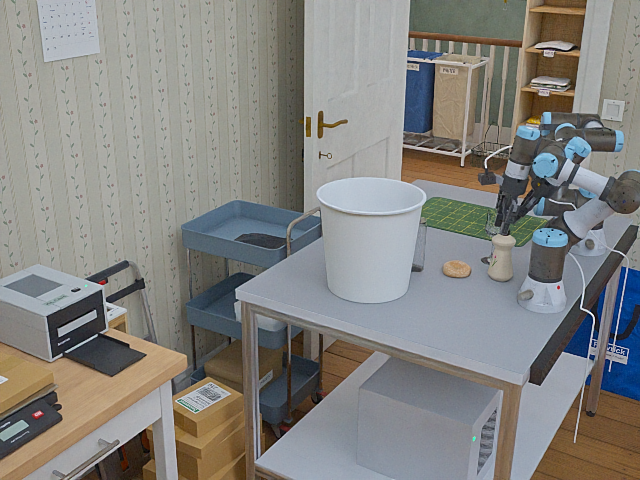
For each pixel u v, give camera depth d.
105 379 1.812
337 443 2.520
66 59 2.285
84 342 1.951
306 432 2.572
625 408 3.115
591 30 3.133
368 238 2.049
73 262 2.474
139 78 2.551
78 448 1.701
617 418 3.051
